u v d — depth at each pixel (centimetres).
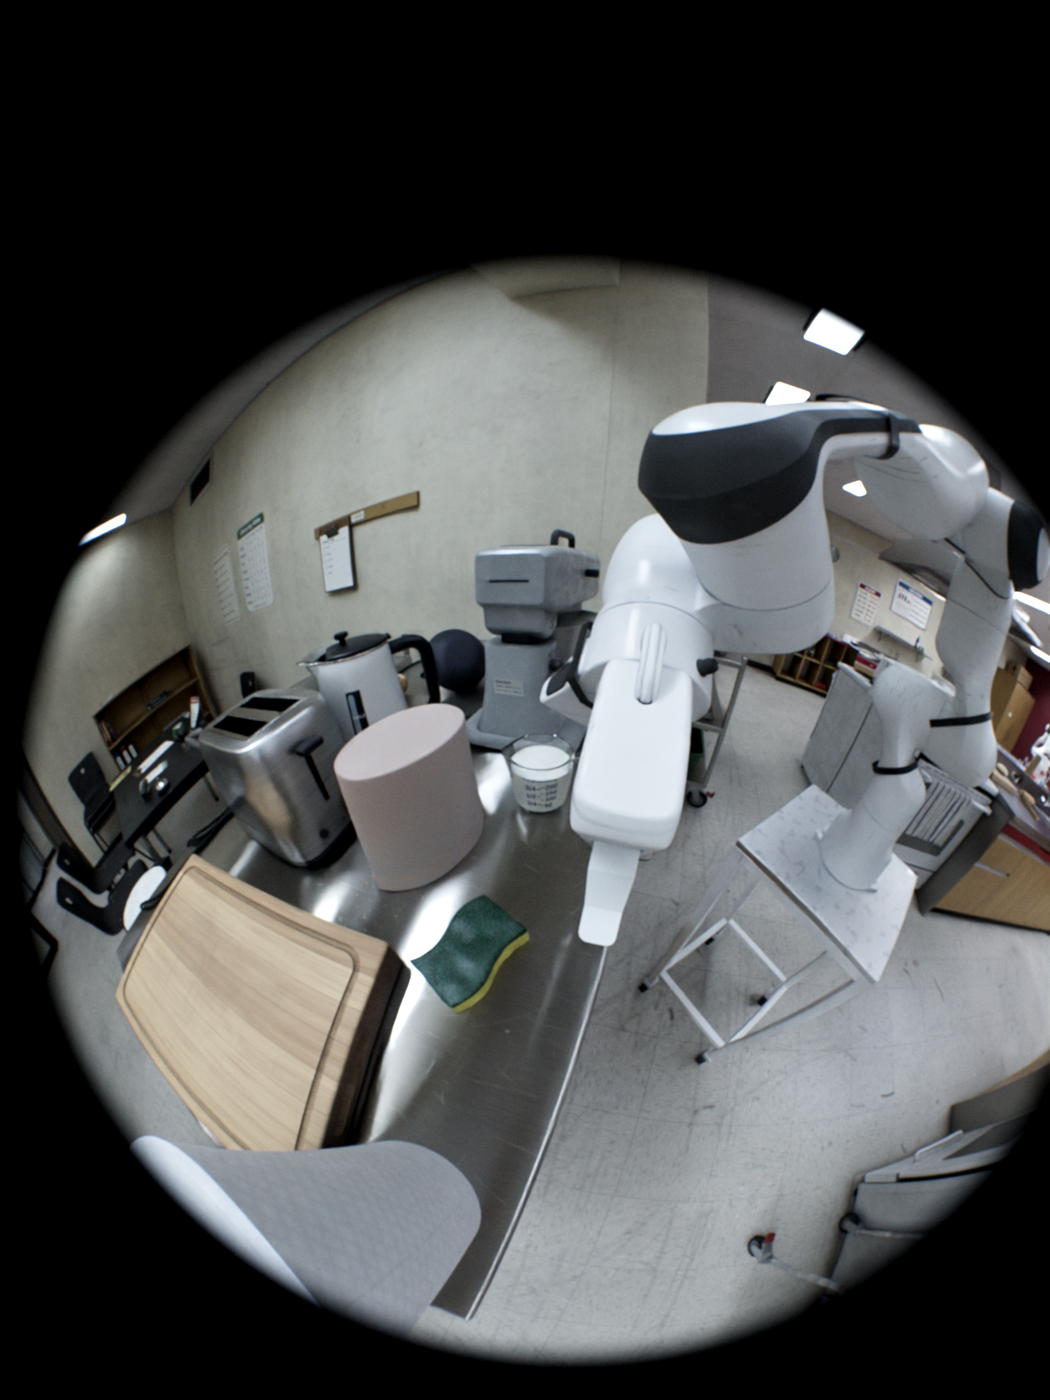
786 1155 57.5
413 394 44.5
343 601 111.6
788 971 115.1
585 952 32.7
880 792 40.4
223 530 80.5
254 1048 15.8
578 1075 88.8
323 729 33.5
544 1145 18.4
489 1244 10.1
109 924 39.3
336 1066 17.6
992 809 82.0
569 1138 71.8
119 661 75.9
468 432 58.4
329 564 96.5
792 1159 55.5
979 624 15.3
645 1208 51.2
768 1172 54.1
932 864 122.1
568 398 47.1
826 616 15.3
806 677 403.6
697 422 7.2
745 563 12.8
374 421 51.6
